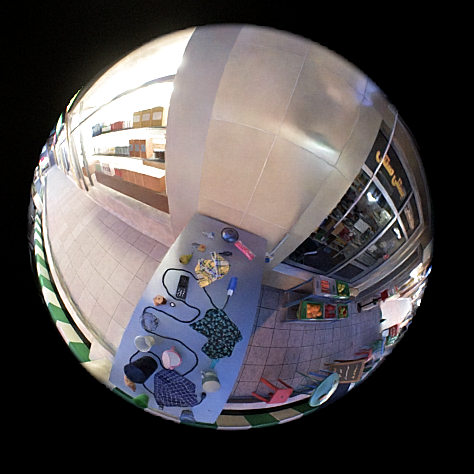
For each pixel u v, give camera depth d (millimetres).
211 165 767
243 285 705
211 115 526
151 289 541
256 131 547
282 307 1592
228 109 485
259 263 839
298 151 552
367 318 1321
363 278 1200
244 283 716
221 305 595
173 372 253
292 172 650
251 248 912
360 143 332
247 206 923
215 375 288
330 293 1139
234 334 477
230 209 986
